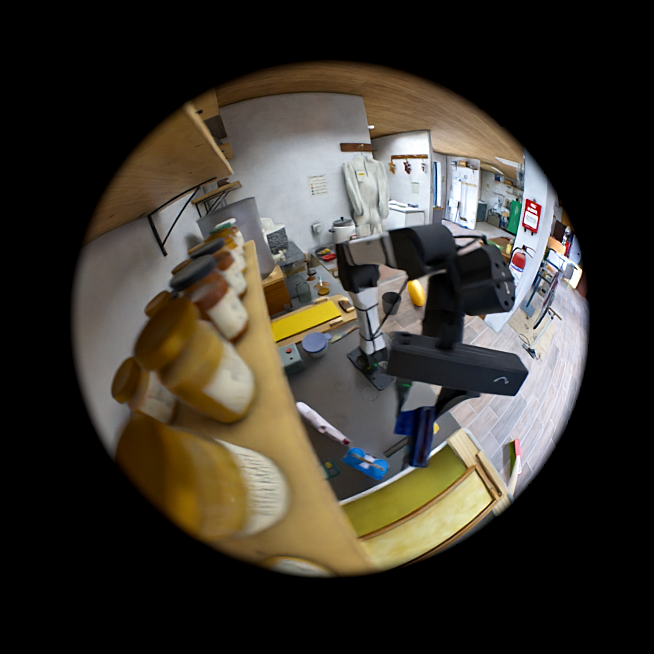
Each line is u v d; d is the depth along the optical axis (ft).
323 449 1.528
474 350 0.356
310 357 2.409
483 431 2.975
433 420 0.652
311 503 0.302
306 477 0.363
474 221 12.940
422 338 0.424
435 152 10.623
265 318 0.867
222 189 2.479
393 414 1.690
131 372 0.343
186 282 0.502
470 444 0.941
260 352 0.714
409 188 8.964
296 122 2.846
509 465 1.874
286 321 2.833
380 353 1.766
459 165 10.159
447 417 1.504
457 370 0.334
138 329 0.822
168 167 0.402
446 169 12.202
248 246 1.860
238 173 3.333
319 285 3.632
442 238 0.589
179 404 0.546
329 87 1.956
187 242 2.059
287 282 3.857
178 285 0.494
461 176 11.187
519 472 1.392
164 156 0.283
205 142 0.383
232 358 0.464
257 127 2.600
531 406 2.685
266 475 0.272
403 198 9.938
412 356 0.374
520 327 4.841
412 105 2.634
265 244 2.660
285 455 0.415
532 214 2.066
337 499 1.112
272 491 0.245
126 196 0.326
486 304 0.415
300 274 4.092
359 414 1.762
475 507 0.459
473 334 5.285
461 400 0.530
